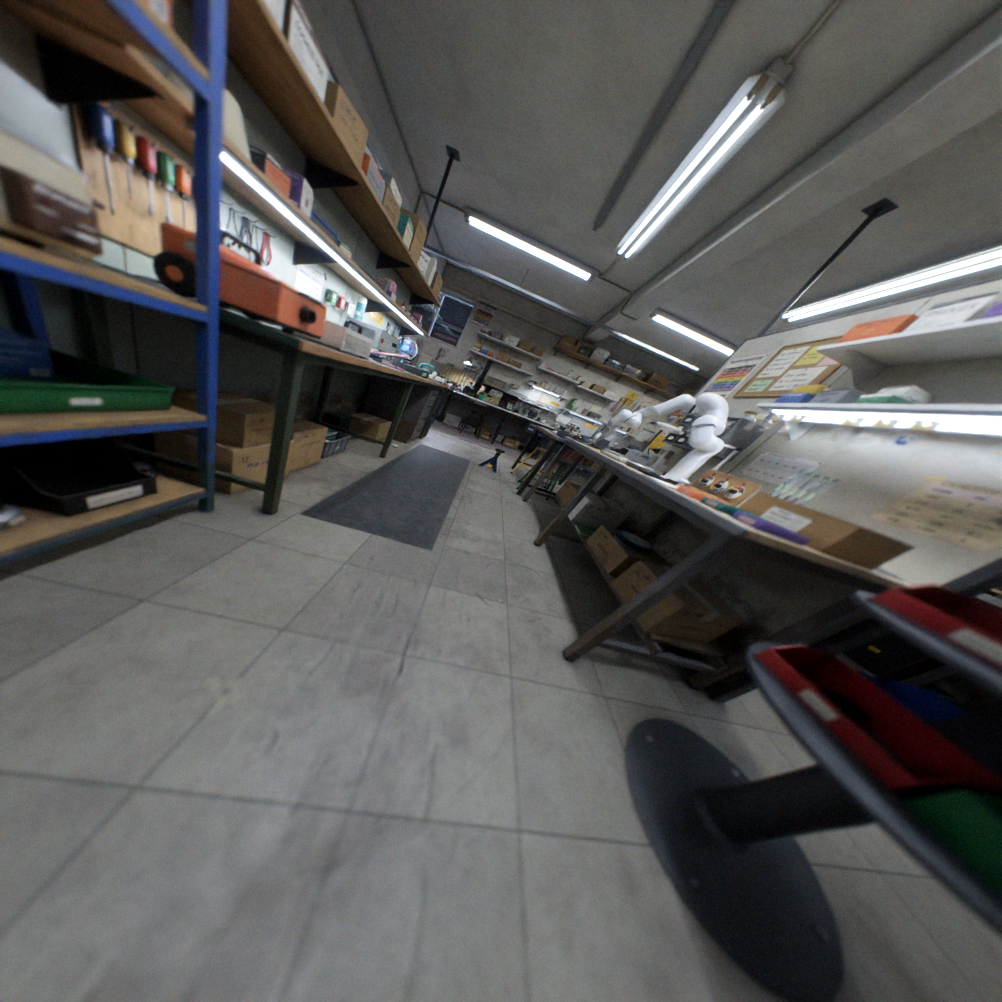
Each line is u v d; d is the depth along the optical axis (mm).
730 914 523
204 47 476
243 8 657
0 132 390
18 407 520
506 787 588
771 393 1449
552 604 1234
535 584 1333
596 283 3176
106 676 533
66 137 644
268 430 1181
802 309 2322
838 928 565
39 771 415
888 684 655
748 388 1602
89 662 543
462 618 977
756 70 1149
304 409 1987
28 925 321
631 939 462
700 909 517
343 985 351
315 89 822
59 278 455
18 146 405
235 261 734
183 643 625
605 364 4574
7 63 548
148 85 586
